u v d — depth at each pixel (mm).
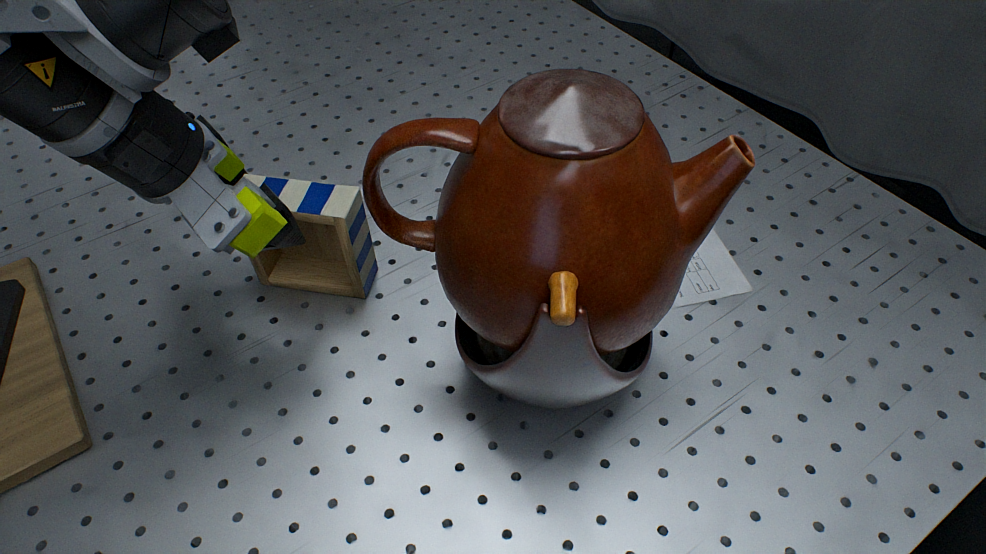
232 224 351
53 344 465
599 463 413
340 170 605
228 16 321
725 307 492
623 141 299
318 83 700
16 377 447
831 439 421
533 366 339
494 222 317
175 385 457
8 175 610
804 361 460
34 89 298
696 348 469
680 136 628
